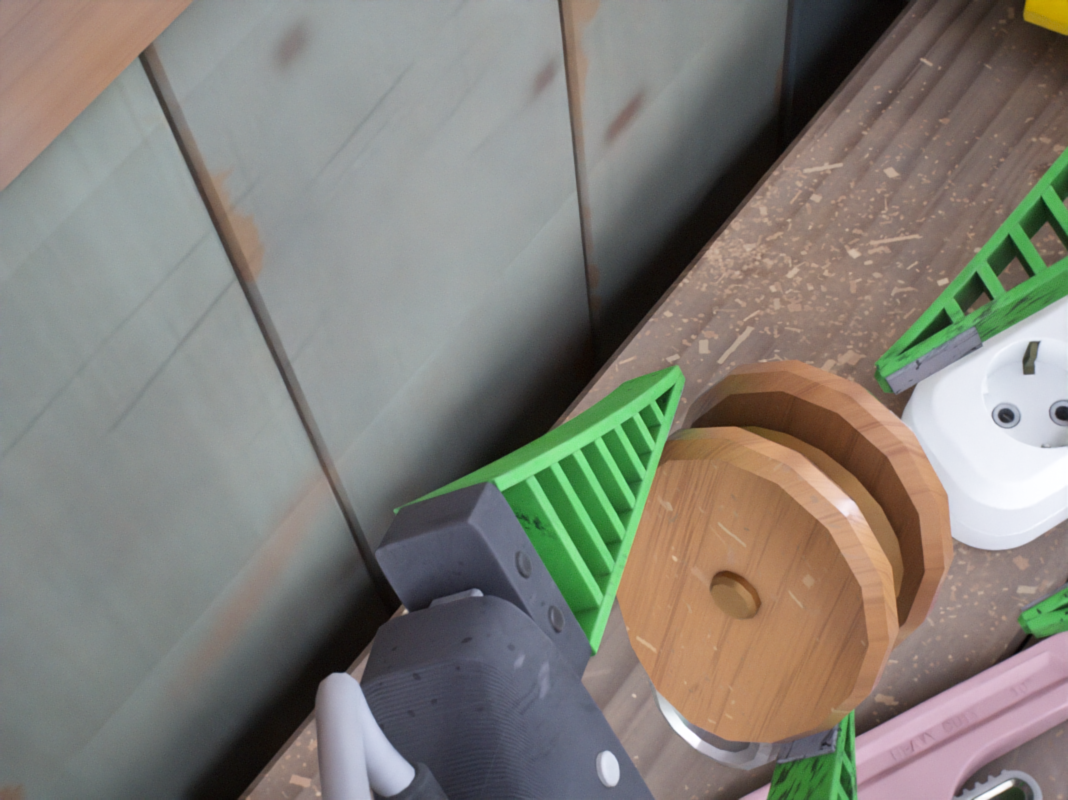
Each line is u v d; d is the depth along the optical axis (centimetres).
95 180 44.4
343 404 63.5
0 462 48.0
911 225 70.8
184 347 52.4
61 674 57.6
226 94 47.0
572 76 63.9
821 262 70.4
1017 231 43.6
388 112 54.4
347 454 66.2
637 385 41.1
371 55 51.8
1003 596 64.7
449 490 33.2
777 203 71.5
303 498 64.9
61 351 47.4
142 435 53.2
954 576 65.1
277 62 48.1
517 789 29.8
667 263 83.3
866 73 73.6
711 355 69.1
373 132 54.4
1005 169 71.5
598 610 34.5
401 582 32.5
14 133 37.6
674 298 70.1
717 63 74.2
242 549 63.3
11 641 53.8
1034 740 62.6
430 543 31.9
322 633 74.1
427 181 59.1
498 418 76.8
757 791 60.5
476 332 69.6
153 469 54.9
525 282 70.7
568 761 30.4
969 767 60.6
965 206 71.0
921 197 71.2
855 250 70.5
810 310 69.6
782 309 69.7
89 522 53.6
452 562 32.0
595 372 84.9
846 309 69.5
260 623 68.3
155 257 48.5
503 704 30.0
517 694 30.1
